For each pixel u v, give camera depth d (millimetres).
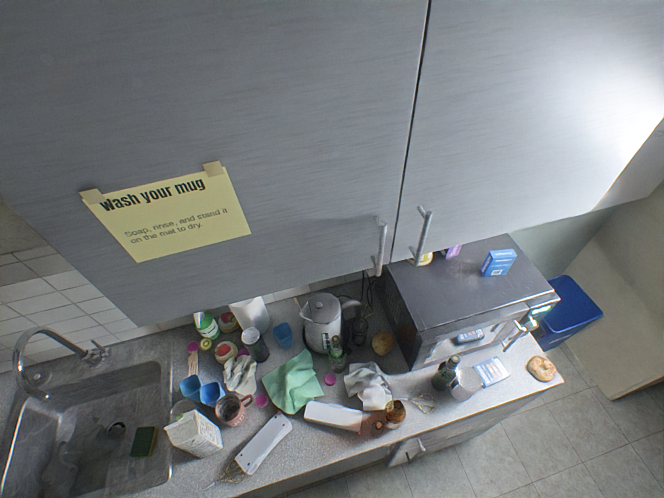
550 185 766
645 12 499
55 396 1244
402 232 741
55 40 335
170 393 1174
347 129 508
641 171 1175
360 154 549
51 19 323
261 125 465
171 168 474
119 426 1268
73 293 1043
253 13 366
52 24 326
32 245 885
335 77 444
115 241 541
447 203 709
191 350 1257
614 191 1225
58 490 1149
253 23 373
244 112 444
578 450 1812
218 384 1111
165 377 1210
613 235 1698
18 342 923
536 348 1241
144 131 426
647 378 1699
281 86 433
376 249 761
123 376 1275
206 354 1262
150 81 386
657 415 1905
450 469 1777
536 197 786
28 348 1179
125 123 413
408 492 1721
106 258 562
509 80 523
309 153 521
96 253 548
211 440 983
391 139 544
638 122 686
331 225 658
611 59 547
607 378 1935
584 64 540
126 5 331
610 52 536
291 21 382
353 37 413
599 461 1778
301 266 730
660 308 1558
